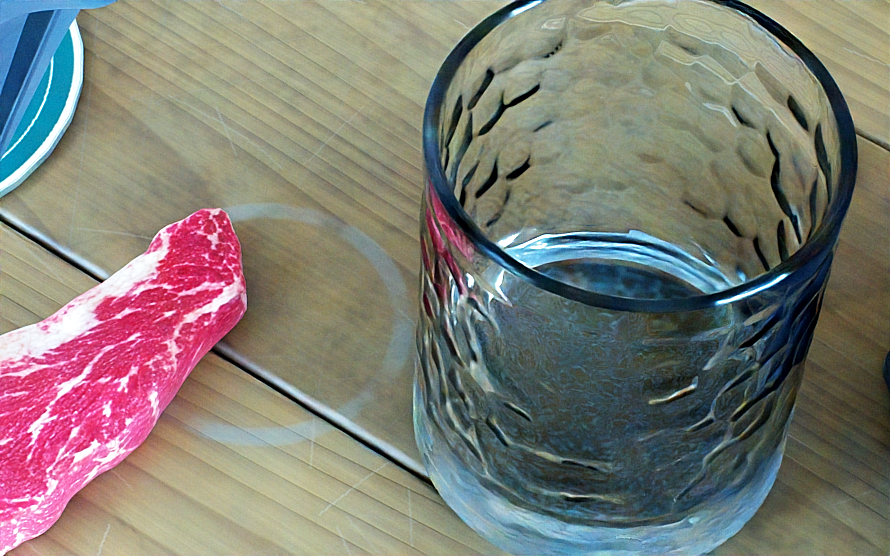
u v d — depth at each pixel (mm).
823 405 516
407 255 536
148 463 501
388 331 524
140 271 520
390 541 492
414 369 518
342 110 561
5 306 524
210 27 576
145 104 561
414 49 574
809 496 502
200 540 491
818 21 583
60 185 545
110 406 497
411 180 549
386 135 557
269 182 548
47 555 487
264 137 556
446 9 582
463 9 582
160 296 515
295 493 498
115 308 513
